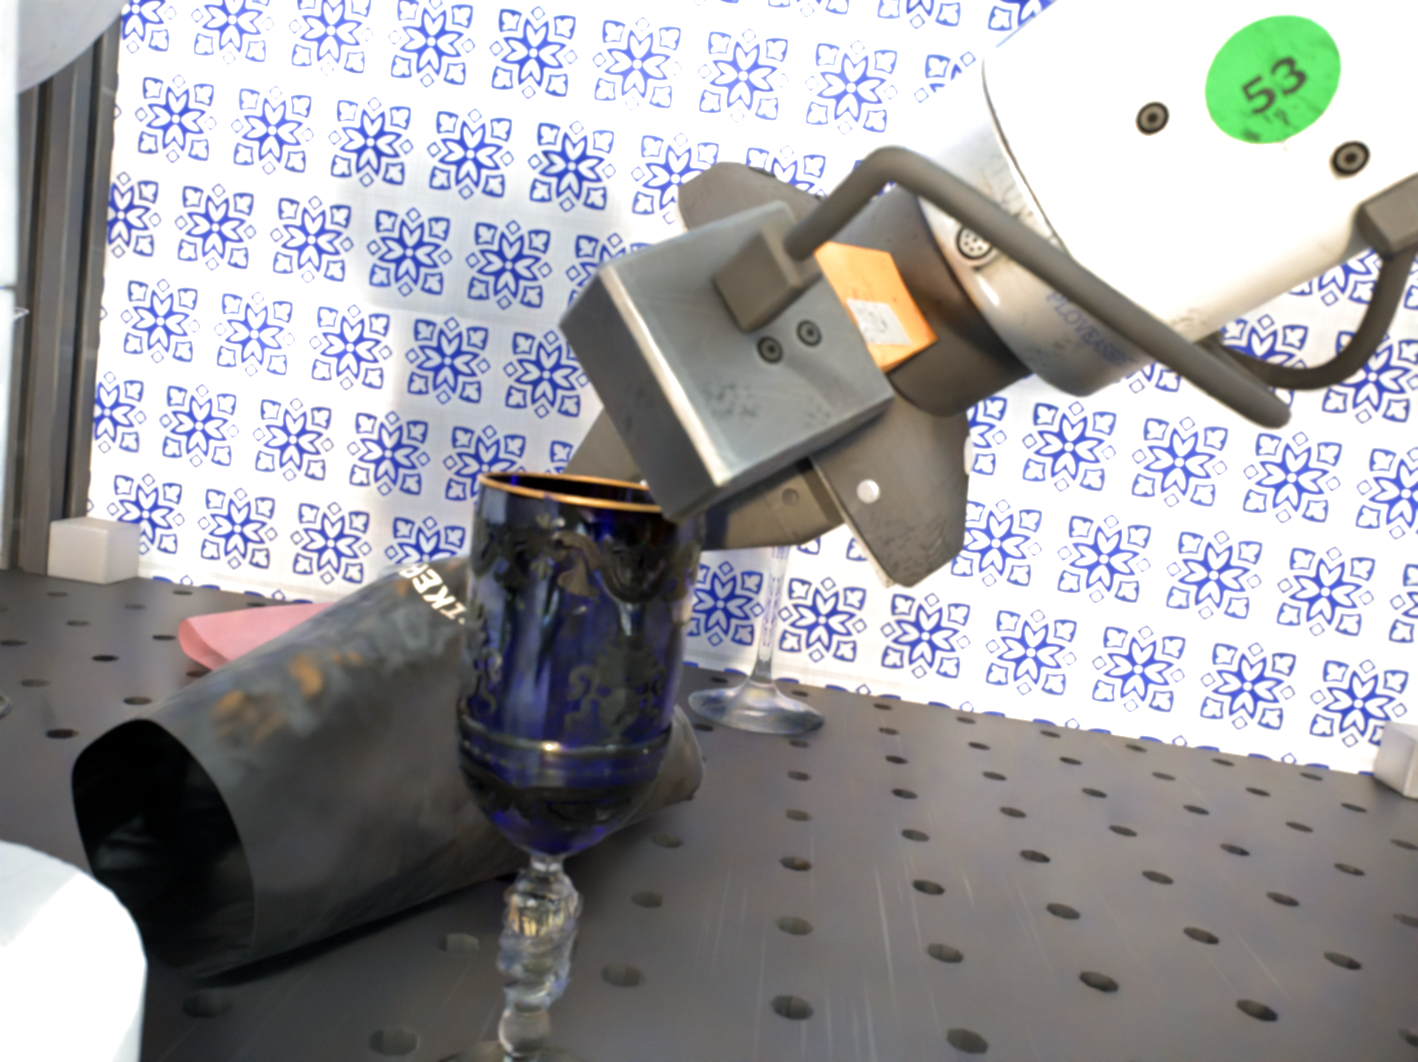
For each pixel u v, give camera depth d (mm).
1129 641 657
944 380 245
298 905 263
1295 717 651
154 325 702
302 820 265
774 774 507
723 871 395
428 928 328
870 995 324
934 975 341
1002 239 144
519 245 670
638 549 214
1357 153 181
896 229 238
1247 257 200
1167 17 189
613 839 410
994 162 211
